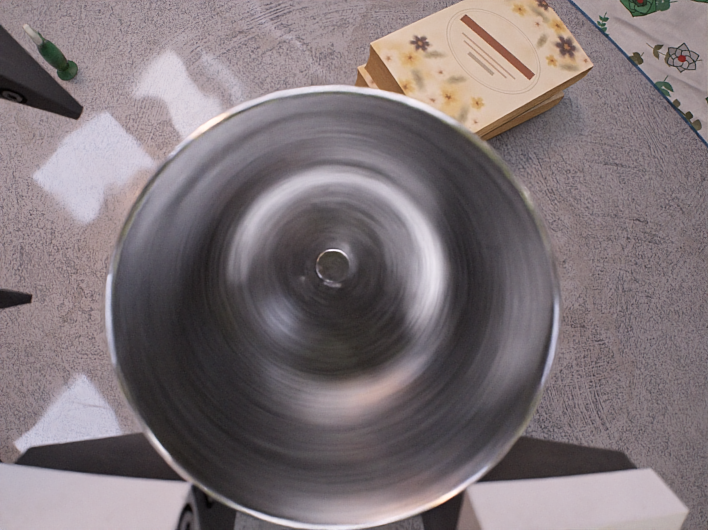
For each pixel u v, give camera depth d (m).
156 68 0.389
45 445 0.074
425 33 0.332
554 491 0.066
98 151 0.375
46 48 0.332
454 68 0.331
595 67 0.438
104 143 0.376
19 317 0.350
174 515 0.059
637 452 0.390
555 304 0.064
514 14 0.343
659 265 0.416
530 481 0.068
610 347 0.400
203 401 0.088
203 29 0.399
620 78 0.440
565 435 0.385
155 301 0.082
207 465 0.070
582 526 0.058
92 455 0.073
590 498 0.064
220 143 0.070
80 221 0.365
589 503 0.063
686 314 0.413
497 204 0.077
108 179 0.372
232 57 0.398
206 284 0.111
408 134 0.082
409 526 0.361
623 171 0.425
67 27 0.386
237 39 0.401
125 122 0.380
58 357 0.349
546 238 0.063
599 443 0.387
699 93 0.403
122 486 0.064
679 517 0.060
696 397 0.404
